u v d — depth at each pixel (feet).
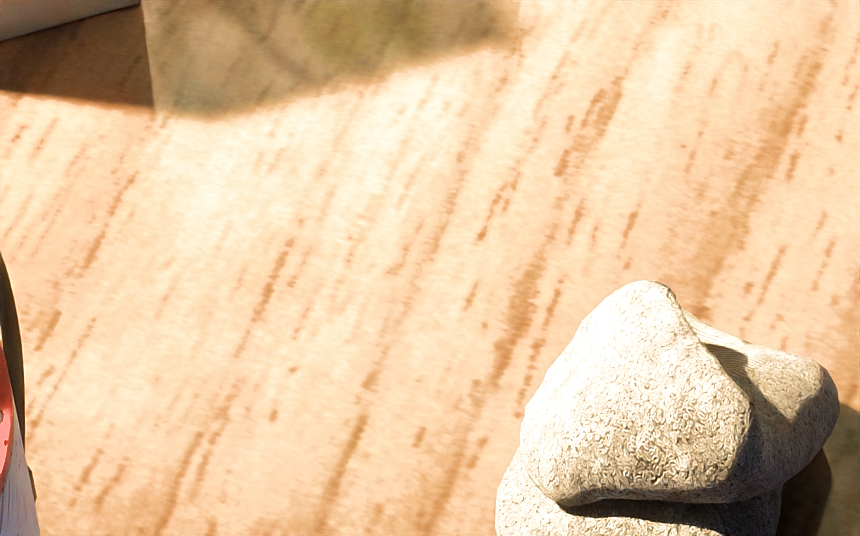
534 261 2.891
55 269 2.916
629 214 2.932
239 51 3.141
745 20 3.138
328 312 2.855
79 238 2.946
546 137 3.019
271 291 2.879
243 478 2.706
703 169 2.973
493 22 3.154
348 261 2.904
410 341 2.821
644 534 2.505
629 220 2.926
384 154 3.013
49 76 3.129
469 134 3.028
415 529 2.653
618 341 2.598
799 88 3.055
